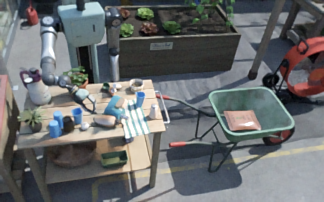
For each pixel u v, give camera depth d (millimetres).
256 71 3563
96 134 1816
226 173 2581
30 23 4106
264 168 2657
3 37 3395
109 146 2349
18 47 3711
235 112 2493
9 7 3757
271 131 2232
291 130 2724
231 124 2410
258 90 2614
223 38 3365
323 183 2593
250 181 2542
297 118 3190
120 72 3369
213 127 2735
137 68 3385
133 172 2505
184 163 2621
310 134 3027
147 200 2327
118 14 2102
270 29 3156
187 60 3472
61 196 2288
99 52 3788
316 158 2798
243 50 4137
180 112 3098
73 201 2266
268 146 2856
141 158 2290
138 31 3306
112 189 2370
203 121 3030
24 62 3495
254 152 2785
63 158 2219
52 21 1936
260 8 5252
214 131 2940
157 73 3506
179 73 3587
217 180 2520
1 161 1742
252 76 3599
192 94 3333
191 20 3623
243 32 4530
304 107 3337
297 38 4170
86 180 2410
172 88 3380
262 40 3292
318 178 2628
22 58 3550
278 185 2537
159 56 3336
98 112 1957
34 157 1828
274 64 3941
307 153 2834
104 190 2358
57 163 2123
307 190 2525
